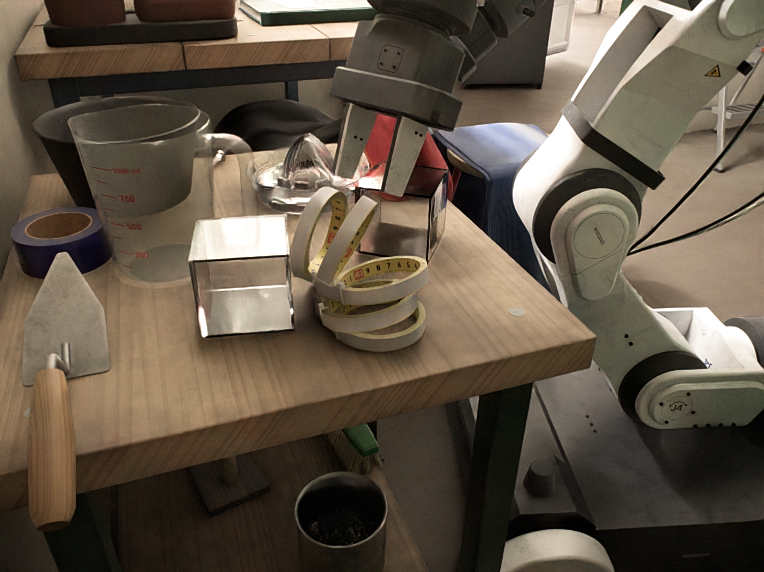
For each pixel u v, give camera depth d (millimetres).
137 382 494
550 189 817
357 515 829
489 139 1490
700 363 981
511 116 3213
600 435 1077
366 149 815
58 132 759
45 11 1196
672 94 762
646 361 979
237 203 781
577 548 859
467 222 744
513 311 584
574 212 796
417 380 504
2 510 430
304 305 589
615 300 881
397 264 575
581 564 852
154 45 945
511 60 3569
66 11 905
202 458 468
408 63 480
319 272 522
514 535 909
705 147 2849
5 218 765
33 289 607
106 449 435
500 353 531
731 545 960
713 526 933
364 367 513
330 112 2364
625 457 1036
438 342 543
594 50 4634
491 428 634
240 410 469
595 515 937
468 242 701
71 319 522
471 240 705
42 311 523
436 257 671
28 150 974
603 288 848
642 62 740
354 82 510
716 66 727
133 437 444
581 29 5367
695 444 1062
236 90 2209
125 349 529
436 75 484
